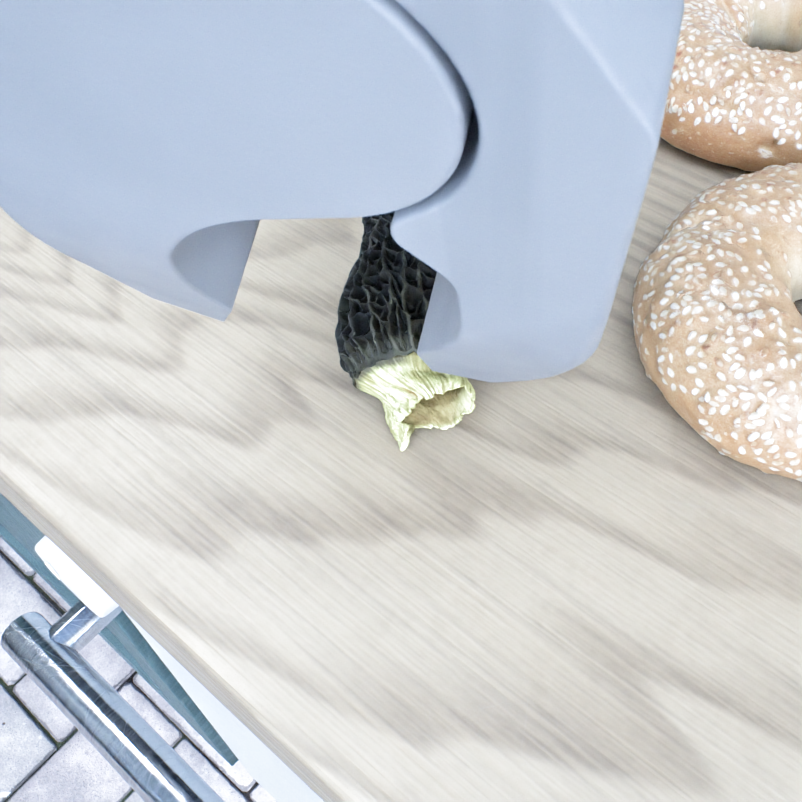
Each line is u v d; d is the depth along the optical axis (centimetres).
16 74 8.6
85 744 111.7
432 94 7.4
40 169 10.5
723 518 20.6
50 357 24.9
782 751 17.7
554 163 7.9
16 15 7.7
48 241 13.4
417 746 18.3
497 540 20.8
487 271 10.2
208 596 20.5
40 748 111.8
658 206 26.4
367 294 21.7
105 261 13.7
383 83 7.4
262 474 22.3
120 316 25.6
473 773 17.9
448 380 21.2
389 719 18.7
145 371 24.4
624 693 18.6
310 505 21.7
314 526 21.3
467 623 19.7
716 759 17.7
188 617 20.3
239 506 21.8
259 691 19.2
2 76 8.7
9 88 8.9
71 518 22.0
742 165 26.2
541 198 8.5
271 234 27.0
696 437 21.9
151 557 21.2
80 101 8.8
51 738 112.9
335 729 18.6
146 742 40.4
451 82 7.3
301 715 18.9
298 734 18.7
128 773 39.9
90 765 110.2
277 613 20.2
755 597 19.5
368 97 7.6
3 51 8.3
